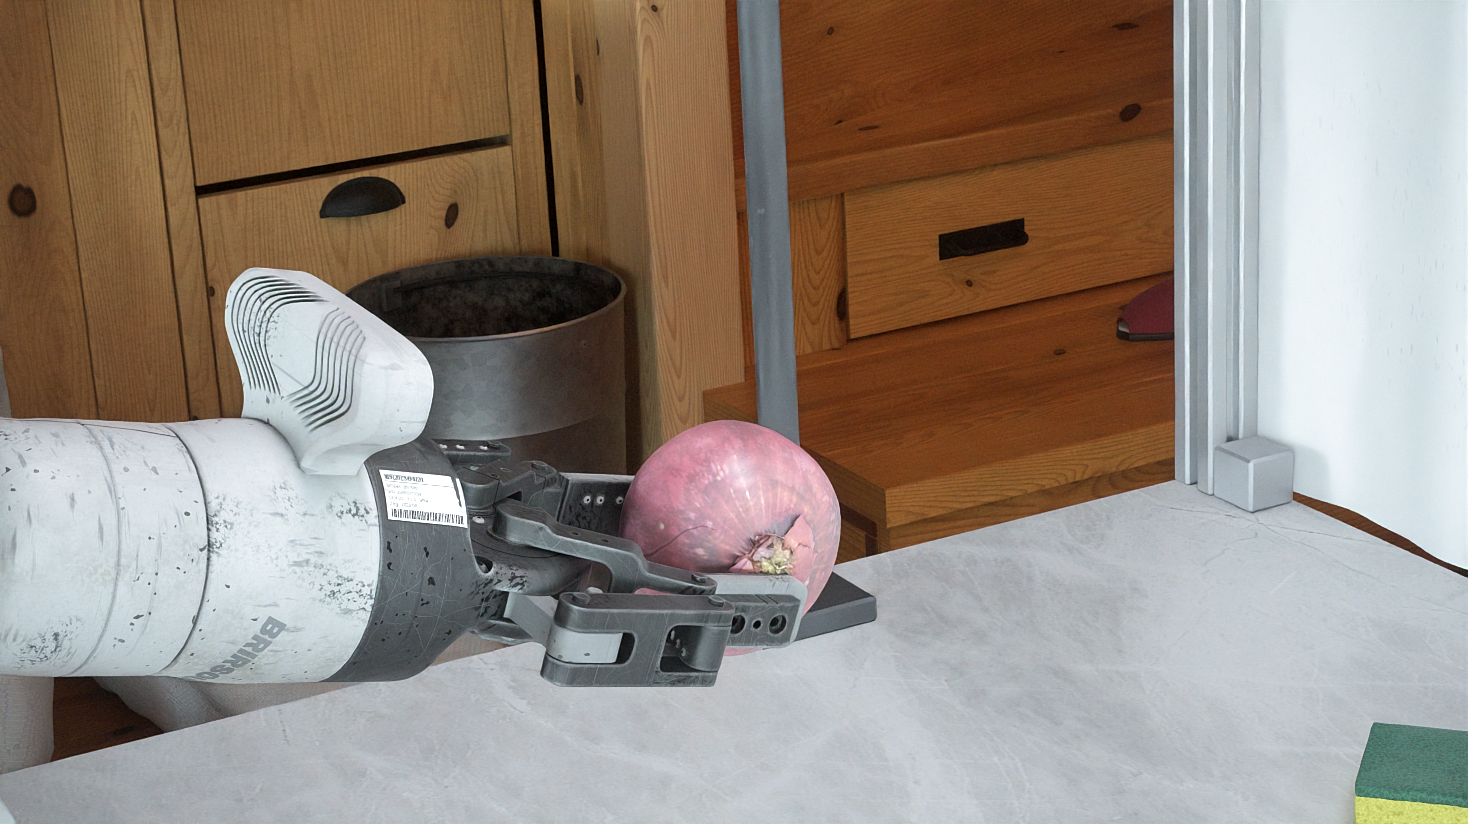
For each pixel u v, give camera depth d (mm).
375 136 3324
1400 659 1251
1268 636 1282
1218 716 1207
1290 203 1405
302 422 814
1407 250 1339
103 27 3144
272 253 3302
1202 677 1244
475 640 2904
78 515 766
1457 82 1281
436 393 3085
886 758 1186
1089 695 1233
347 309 820
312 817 1163
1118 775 1160
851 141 3409
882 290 3435
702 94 3204
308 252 3322
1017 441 3081
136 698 2998
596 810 1155
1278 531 1399
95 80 3155
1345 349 1398
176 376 3287
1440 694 1216
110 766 1218
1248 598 1323
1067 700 1230
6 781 1209
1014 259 3512
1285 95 1391
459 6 3330
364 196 3312
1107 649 1277
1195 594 1331
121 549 773
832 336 3419
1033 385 3254
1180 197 1419
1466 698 1211
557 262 3331
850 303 3419
